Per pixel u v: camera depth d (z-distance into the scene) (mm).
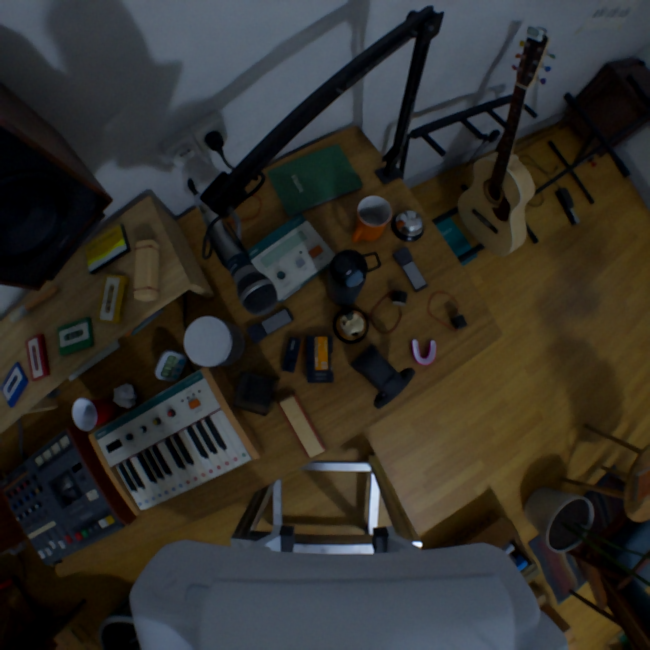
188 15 314
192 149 554
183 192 704
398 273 747
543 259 1535
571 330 1498
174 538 1347
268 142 312
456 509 1394
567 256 1541
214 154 647
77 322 548
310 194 752
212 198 320
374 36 524
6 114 153
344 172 760
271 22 396
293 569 54
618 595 796
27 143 177
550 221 1561
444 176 1569
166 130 502
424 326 736
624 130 1018
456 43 634
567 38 747
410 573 52
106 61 306
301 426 687
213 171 700
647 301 1531
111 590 1287
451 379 1460
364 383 720
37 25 199
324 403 714
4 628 944
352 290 569
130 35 292
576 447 1432
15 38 194
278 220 755
